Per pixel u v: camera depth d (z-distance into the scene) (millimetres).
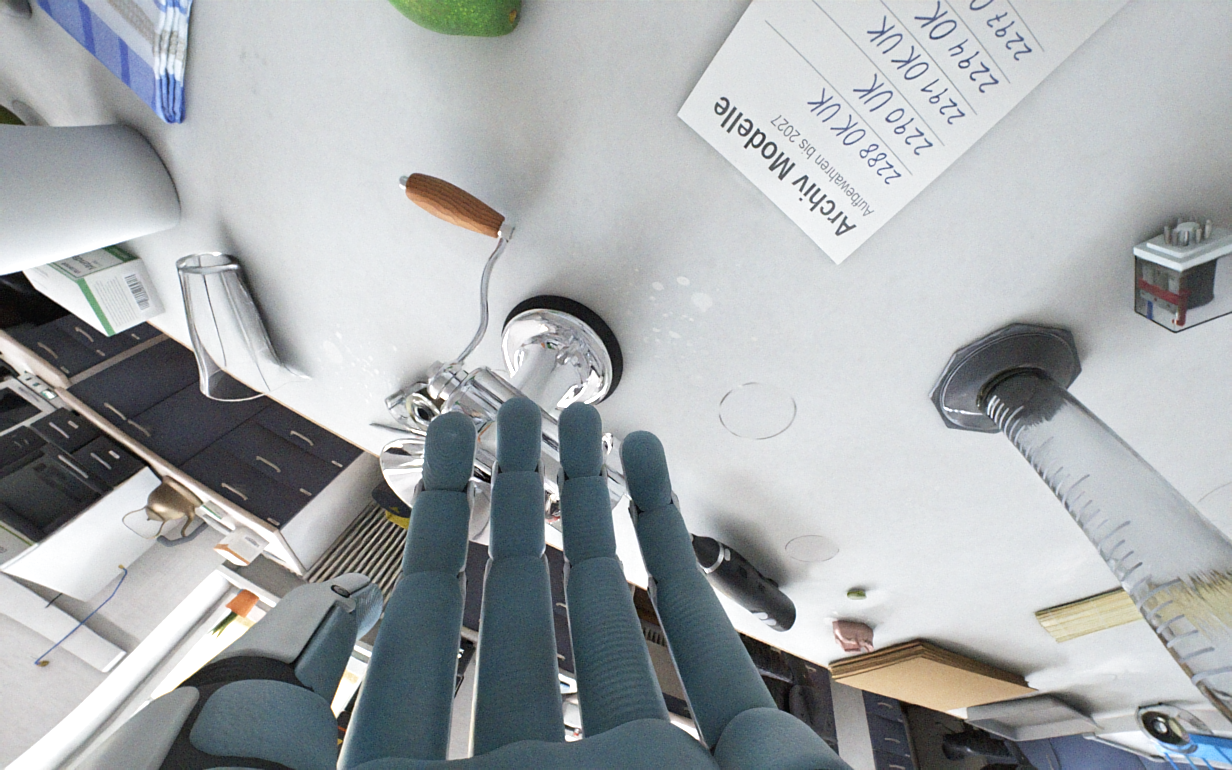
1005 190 181
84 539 1172
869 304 243
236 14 209
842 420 307
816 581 477
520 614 74
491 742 52
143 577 1479
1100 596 360
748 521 428
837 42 161
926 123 171
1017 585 387
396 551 2216
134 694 1351
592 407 101
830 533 406
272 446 1645
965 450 294
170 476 1394
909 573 419
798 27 161
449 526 85
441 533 83
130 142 279
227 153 285
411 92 226
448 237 290
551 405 278
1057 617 392
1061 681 522
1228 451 221
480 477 240
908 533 375
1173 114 134
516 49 200
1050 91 148
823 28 159
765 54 172
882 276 230
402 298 343
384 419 486
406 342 380
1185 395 210
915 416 287
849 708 2280
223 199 318
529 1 183
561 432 98
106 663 1192
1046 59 138
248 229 335
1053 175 169
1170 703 503
